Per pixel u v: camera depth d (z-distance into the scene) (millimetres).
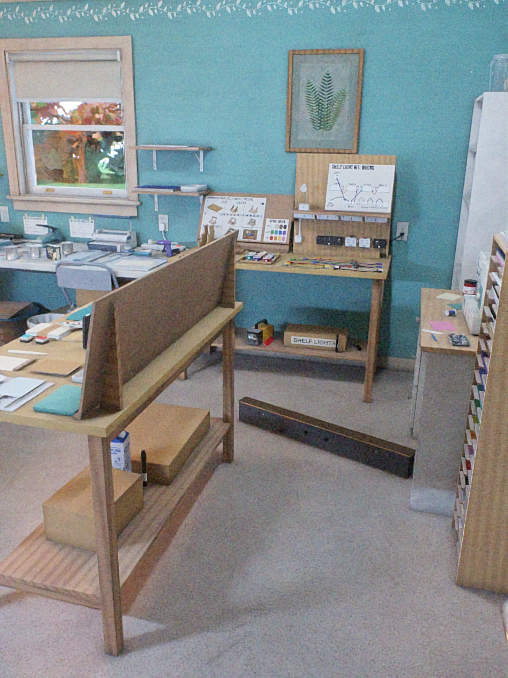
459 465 2483
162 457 2382
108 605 1788
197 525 2472
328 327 4000
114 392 1633
